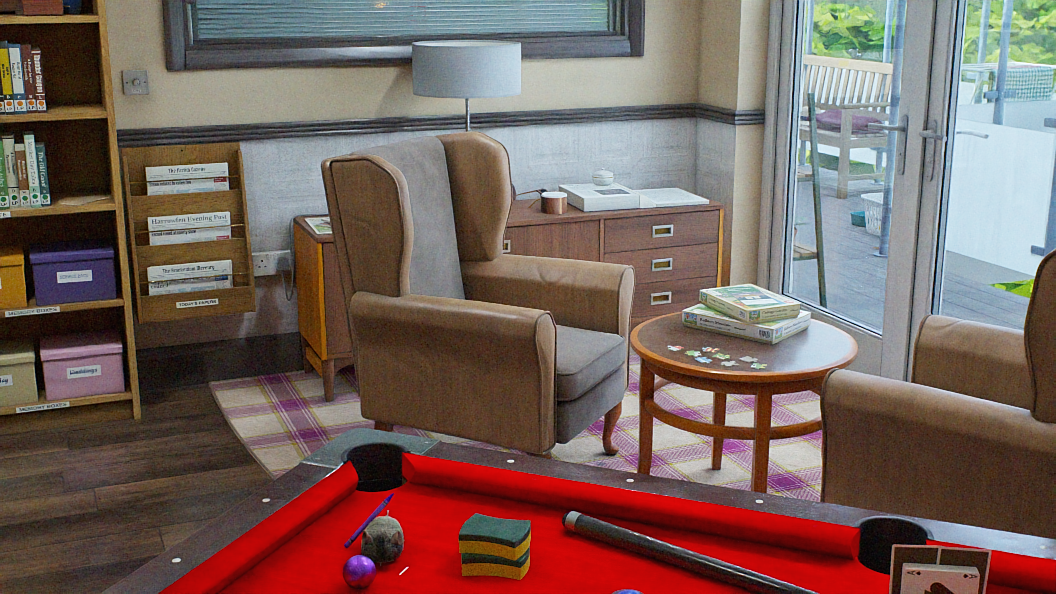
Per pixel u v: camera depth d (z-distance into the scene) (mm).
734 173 5027
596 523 1708
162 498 3665
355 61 4615
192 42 4427
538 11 4953
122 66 4321
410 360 3572
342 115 4666
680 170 5295
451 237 3967
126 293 4191
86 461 3941
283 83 4552
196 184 4469
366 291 3595
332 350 4420
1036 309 2512
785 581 1600
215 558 1580
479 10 4864
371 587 1585
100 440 4116
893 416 2736
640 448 3510
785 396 4524
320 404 4440
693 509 1724
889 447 2786
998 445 2608
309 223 4510
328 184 3572
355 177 3500
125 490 3721
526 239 4615
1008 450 2600
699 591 1575
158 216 4430
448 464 1881
